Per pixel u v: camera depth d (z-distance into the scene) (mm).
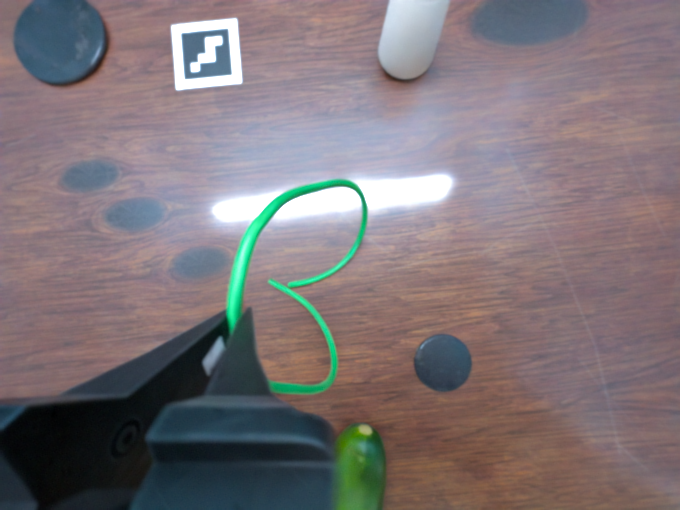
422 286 301
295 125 308
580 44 305
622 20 305
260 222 124
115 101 311
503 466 295
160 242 306
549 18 306
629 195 300
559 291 299
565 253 300
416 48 264
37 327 306
